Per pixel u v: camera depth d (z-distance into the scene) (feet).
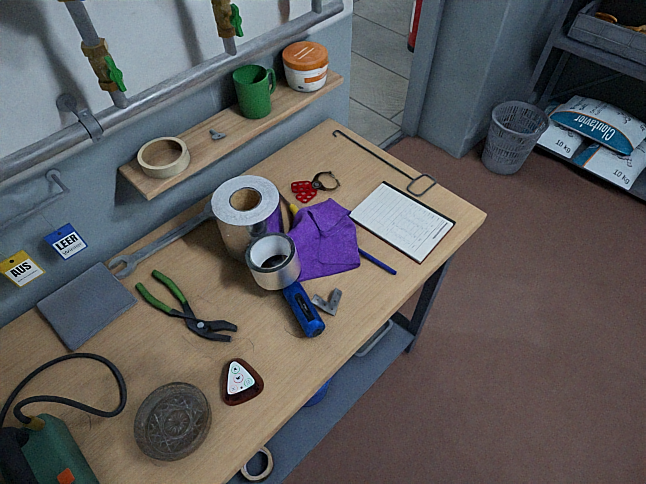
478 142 8.163
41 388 2.536
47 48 2.088
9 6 1.887
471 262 6.493
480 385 5.366
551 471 4.779
